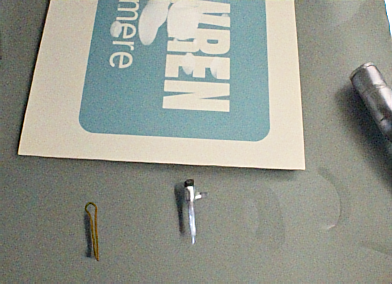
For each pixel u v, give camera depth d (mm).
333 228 417
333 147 449
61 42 469
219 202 423
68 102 442
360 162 444
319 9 514
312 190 431
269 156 429
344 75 481
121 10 487
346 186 434
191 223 399
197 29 481
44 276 389
